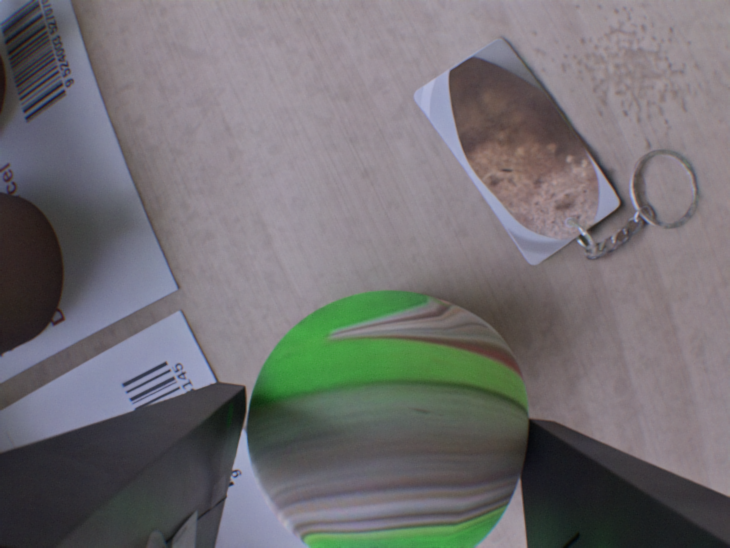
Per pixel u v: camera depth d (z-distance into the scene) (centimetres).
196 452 8.5
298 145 17.2
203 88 17.4
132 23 17.5
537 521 11.0
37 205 18.0
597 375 16.9
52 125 17.8
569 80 16.5
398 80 16.9
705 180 16.3
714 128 16.1
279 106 17.2
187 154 17.5
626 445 16.9
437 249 17.1
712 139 16.2
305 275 17.4
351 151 17.1
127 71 17.6
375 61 16.9
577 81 16.5
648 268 16.6
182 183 17.6
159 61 17.5
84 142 17.7
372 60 16.9
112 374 18.0
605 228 16.6
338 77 17.0
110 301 17.9
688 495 7.0
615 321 16.8
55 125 17.8
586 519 8.8
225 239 17.6
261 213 17.4
